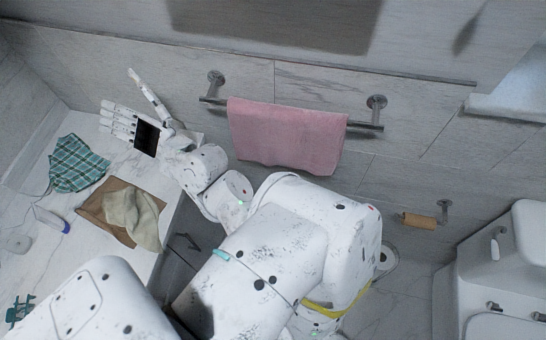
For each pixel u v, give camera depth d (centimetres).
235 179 66.7
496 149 80.5
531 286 108.3
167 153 63.2
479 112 67.9
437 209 114.9
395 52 63.7
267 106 73.0
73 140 103.5
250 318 27.9
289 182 39.7
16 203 94.3
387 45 62.7
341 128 71.6
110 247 87.3
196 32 70.4
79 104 106.4
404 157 91.9
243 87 81.0
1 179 91.2
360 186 112.6
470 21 55.3
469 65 62.7
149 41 74.3
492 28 55.6
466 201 105.6
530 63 71.4
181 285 115.3
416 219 105.4
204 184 62.7
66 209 92.9
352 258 33.4
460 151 84.2
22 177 96.6
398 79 68.1
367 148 92.0
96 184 96.4
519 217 92.7
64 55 85.9
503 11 52.8
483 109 67.0
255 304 28.3
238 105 73.7
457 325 117.8
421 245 149.0
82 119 107.9
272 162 91.4
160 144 68.6
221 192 64.3
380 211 126.8
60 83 98.1
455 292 123.4
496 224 104.0
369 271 40.0
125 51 79.2
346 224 32.8
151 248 86.0
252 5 61.6
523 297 120.1
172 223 91.7
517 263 93.2
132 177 97.1
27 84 94.4
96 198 93.6
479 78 64.8
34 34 81.4
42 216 79.8
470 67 63.0
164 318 18.9
